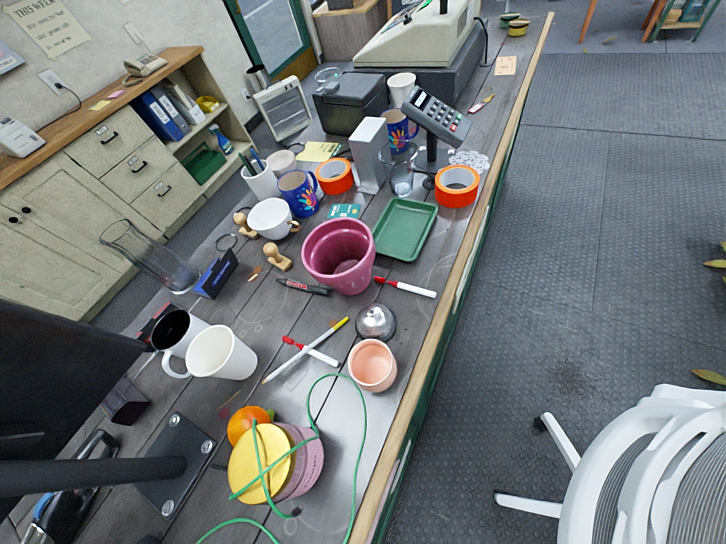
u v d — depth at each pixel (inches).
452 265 23.77
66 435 15.29
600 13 117.93
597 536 22.37
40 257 63.33
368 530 15.73
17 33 60.64
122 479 14.98
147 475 16.27
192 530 17.07
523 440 44.90
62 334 12.75
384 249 25.89
